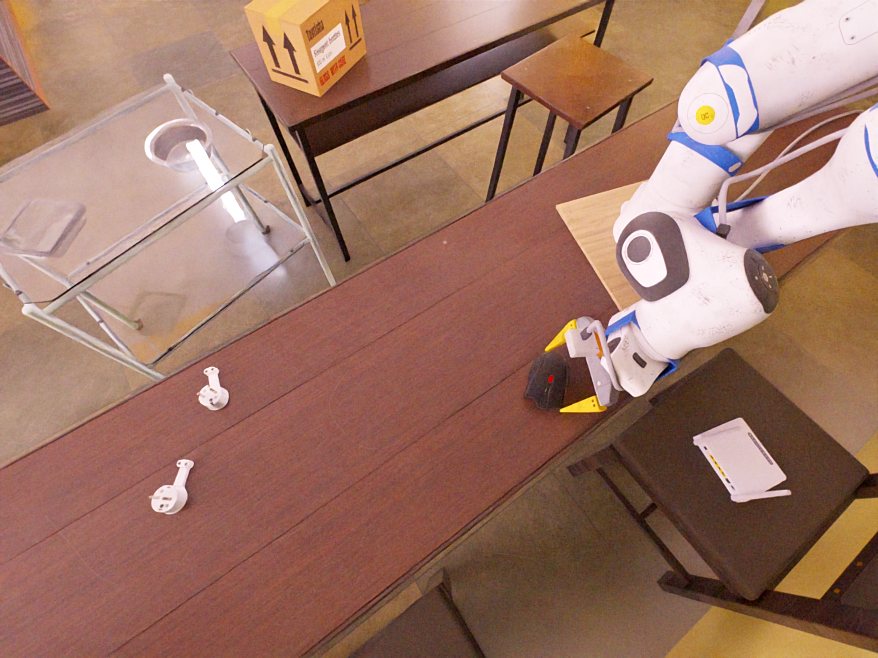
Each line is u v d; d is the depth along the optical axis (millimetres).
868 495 1009
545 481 1462
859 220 385
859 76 435
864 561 803
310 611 549
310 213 2053
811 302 1796
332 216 1649
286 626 541
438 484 622
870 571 758
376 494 616
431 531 592
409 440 652
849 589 755
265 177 2172
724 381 1132
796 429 1070
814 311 1775
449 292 780
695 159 615
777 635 1007
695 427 1074
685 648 1199
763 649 998
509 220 862
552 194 896
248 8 1148
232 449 648
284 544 586
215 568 573
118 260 982
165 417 672
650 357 507
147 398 687
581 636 1255
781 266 803
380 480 625
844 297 1807
